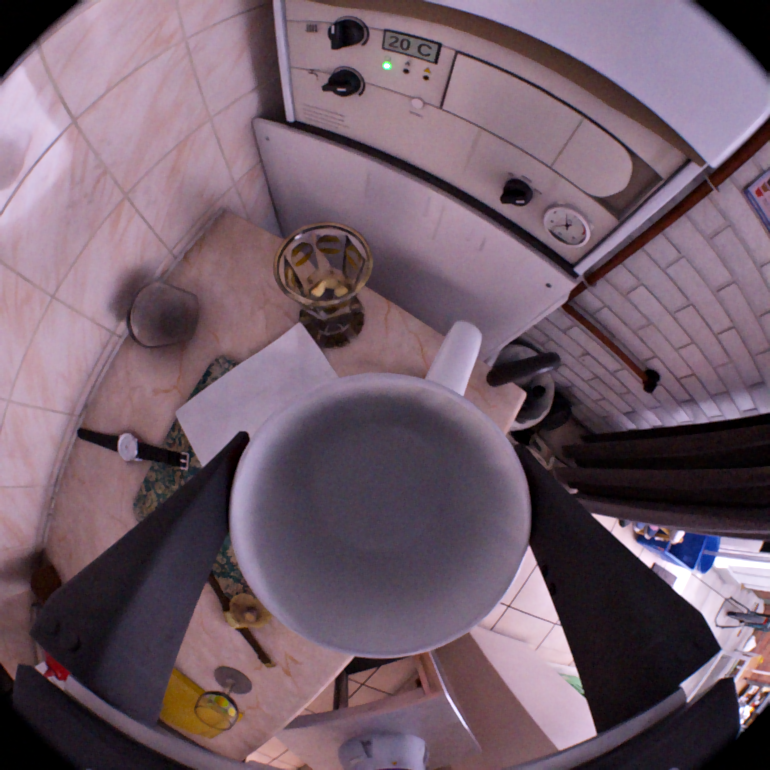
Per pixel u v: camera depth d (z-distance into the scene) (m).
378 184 0.396
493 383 0.416
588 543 0.059
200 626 0.352
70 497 0.357
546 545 0.076
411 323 0.455
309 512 0.155
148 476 0.381
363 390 0.104
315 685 0.352
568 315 0.865
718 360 0.540
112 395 0.397
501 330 0.555
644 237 0.448
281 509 0.127
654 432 0.908
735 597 1.308
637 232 0.484
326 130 0.352
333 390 0.093
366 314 0.452
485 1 0.092
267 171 0.483
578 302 0.793
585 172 0.226
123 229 0.302
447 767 0.569
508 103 0.206
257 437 0.086
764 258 0.255
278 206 0.583
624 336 0.765
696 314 0.513
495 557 0.097
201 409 0.405
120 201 0.268
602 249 0.289
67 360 0.312
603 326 0.805
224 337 0.429
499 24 0.123
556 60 0.132
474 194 0.344
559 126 0.199
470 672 0.871
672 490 0.707
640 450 0.871
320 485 0.167
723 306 0.433
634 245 0.482
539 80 0.166
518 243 0.357
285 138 0.381
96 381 0.394
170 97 0.214
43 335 0.249
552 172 0.253
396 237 0.490
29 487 0.280
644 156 0.167
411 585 0.126
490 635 1.133
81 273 0.272
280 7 0.154
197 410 0.404
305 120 0.348
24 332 0.212
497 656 0.912
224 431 0.404
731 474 0.445
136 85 0.157
